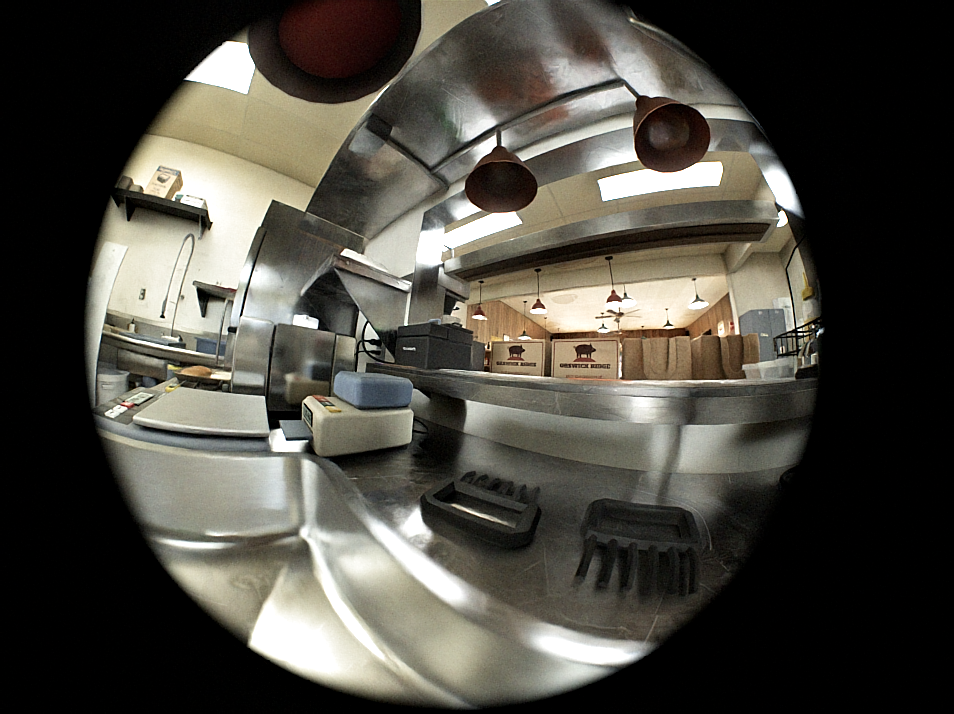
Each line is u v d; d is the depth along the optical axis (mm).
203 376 418
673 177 997
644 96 178
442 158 599
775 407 65
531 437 398
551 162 494
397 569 54
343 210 870
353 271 589
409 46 85
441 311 1321
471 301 4477
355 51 77
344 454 262
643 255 2292
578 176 1444
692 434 206
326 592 61
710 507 95
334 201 802
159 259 898
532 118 413
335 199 789
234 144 1179
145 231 675
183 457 60
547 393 267
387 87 328
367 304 643
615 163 426
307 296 872
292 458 117
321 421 242
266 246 760
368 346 912
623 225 466
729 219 248
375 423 299
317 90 110
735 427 152
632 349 621
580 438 335
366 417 290
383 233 1035
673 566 52
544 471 281
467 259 848
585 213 1876
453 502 201
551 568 102
